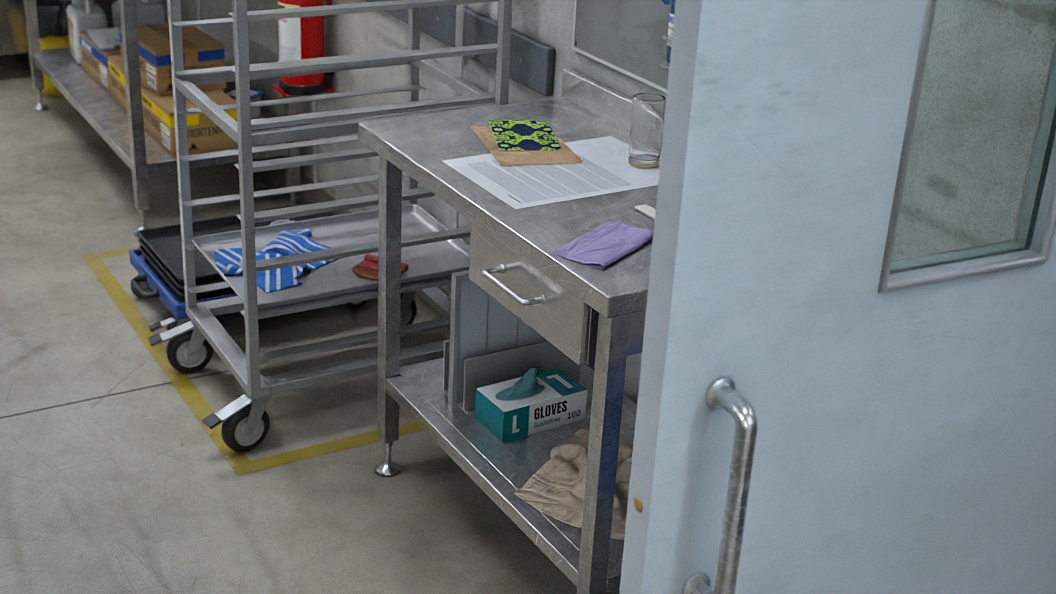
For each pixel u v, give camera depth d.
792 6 1.240
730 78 1.241
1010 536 1.717
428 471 3.384
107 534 3.079
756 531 1.500
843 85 1.304
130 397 3.640
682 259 1.300
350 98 4.440
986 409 1.595
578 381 3.264
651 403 1.378
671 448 1.392
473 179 2.732
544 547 2.688
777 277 1.364
